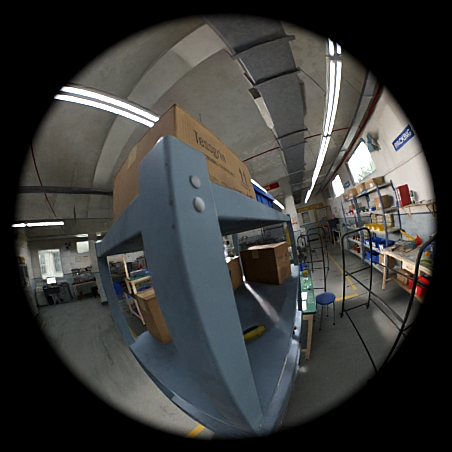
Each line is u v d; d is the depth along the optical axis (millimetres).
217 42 379
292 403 348
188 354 55
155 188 58
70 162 1152
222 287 67
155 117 777
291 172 2769
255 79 627
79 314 1856
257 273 719
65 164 1095
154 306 312
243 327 352
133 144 1680
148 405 348
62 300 2338
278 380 132
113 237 118
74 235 3751
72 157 1101
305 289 1261
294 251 827
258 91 769
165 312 60
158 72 558
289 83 632
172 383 144
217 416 67
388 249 1012
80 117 641
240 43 303
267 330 308
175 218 52
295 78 564
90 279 3943
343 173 3216
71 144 883
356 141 1739
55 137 541
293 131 1337
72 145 913
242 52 370
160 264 57
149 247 62
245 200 133
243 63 476
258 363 193
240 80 1029
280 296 492
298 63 652
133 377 687
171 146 57
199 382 55
